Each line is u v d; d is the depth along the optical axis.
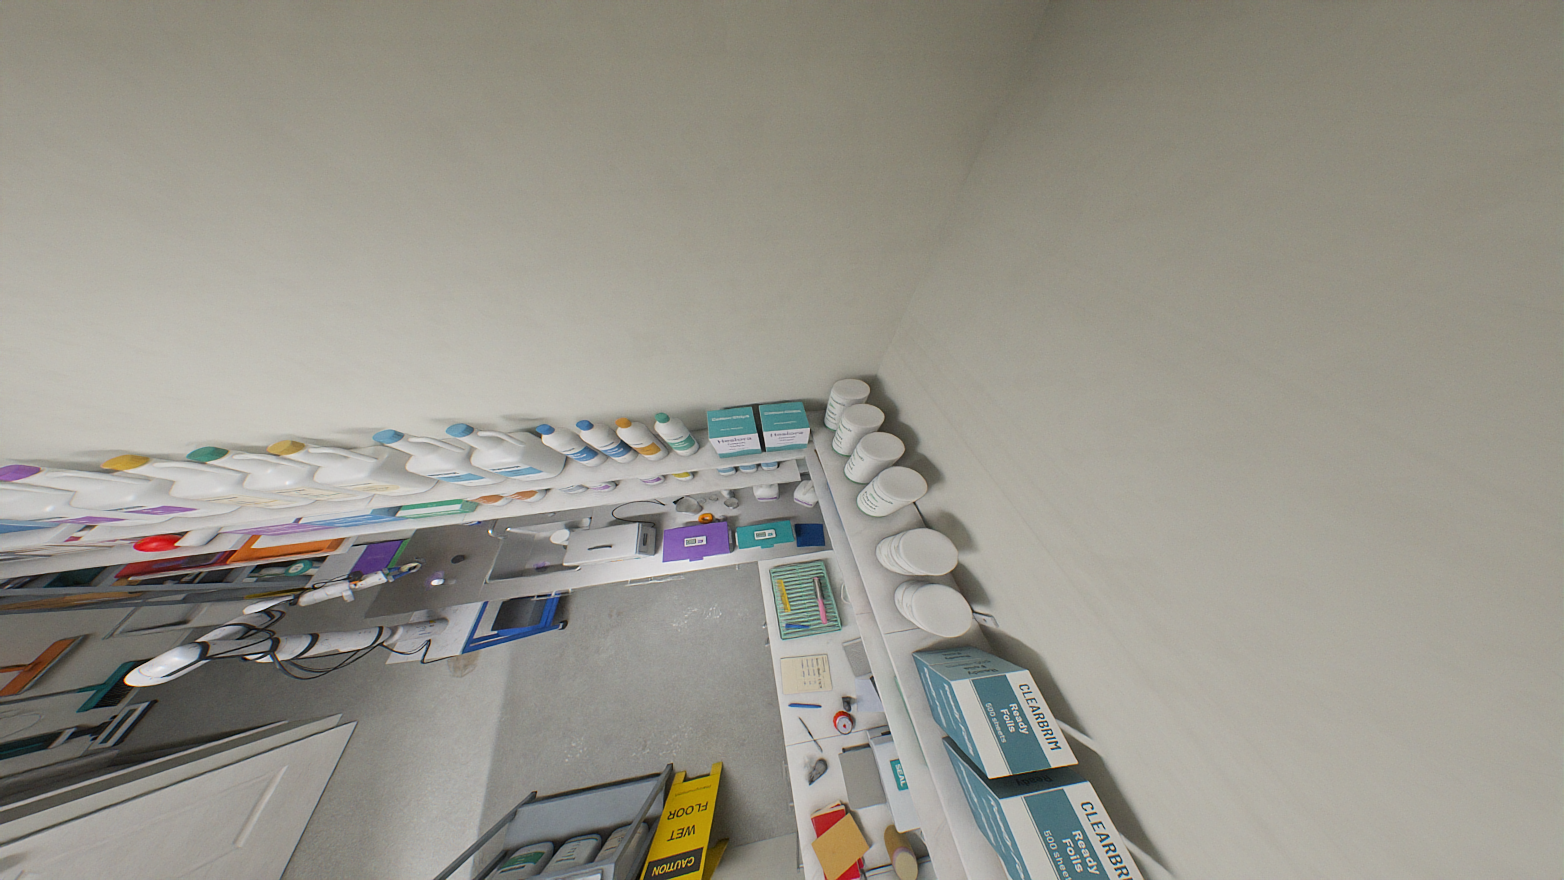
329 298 0.491
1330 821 0.244
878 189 0.456
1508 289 0.154
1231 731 0.292
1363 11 0.173
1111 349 0.324
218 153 0.332
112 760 1.620
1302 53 0.193
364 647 1.140
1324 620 0.227
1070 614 0.437
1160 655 0.337
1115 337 0.318
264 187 0.362
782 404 0.933
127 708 1.720
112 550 1.053
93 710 1.685
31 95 0.283
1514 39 0.143
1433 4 0.157
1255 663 0.267
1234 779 0.297
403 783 1.570
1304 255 0.206
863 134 0.394
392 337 0.573
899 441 0.697
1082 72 0.301
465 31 0.284
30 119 0.295
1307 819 0.256
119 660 1.774
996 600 0.590
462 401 0.772
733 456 0.994
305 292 0.478
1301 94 0.196
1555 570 0.156
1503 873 0.183
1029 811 0.380
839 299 0.639
